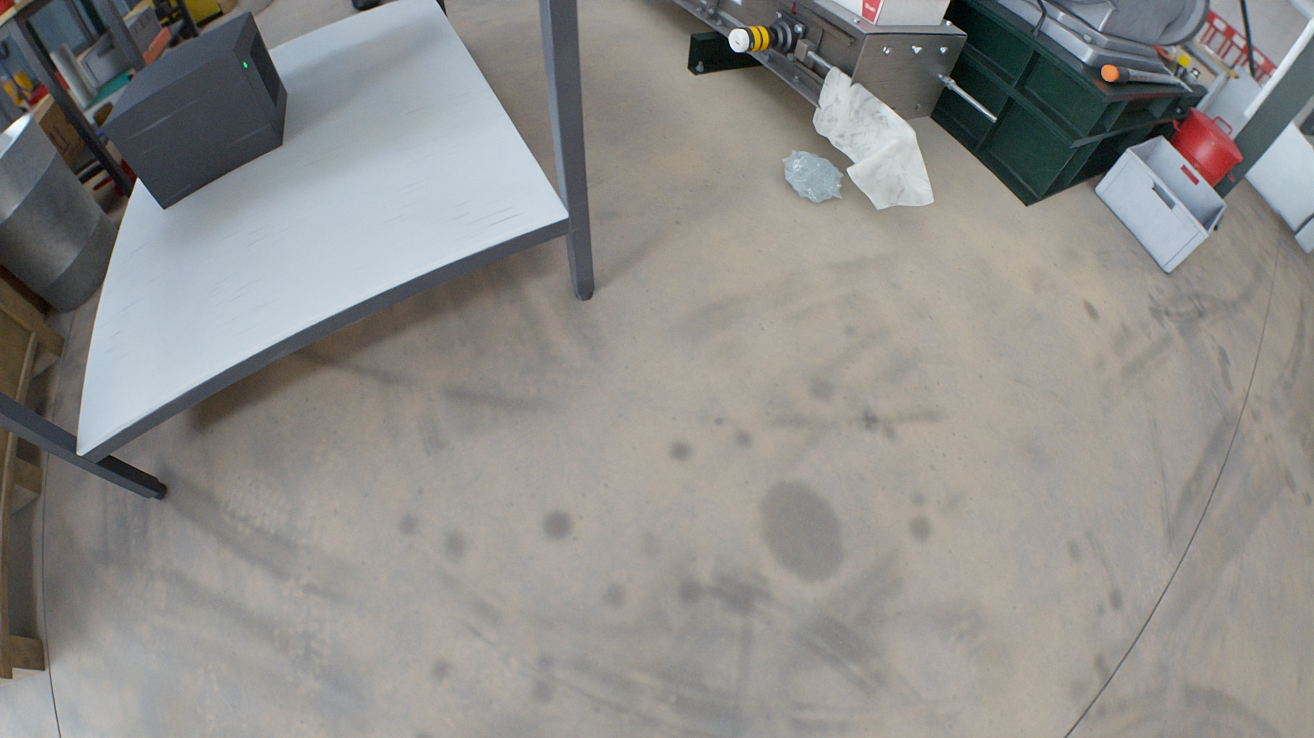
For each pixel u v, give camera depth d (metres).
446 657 0.588
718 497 0.730
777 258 0.971
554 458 0.746
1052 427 0.813
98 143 0.835
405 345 0.829
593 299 0.896
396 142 0.772
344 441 0.732
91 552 0.554
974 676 0.591
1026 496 0.741
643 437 0.771
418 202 0.693
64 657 0.435
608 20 1.519
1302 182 1.474
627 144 1.131
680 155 1.119
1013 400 0.839
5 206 0.509
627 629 0.629
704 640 0.626
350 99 0.856
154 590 0.554
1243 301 1.131
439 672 0.576
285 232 0.660
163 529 0.610
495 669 0.587
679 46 1.426
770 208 1.045
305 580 0.614
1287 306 1.195
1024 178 1.186
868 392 0.831
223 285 0.604
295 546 0.638
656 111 1.212
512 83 1.271
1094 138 0.994
